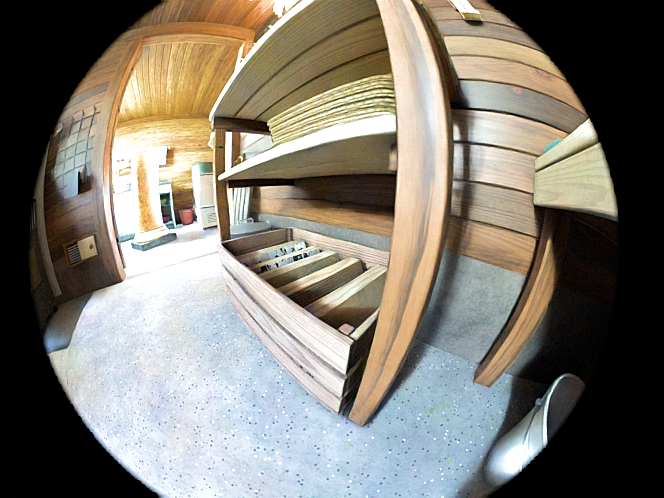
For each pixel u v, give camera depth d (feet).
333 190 1.940
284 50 0.612
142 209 3.998
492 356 0.816
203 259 3.612
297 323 0.824
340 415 0.908
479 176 0.898
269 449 0.611
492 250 0.944
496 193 0.834
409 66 0.250
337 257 1.879
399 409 0.896
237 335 1.639
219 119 1.451
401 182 0.384
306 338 0.803
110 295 1.650
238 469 0.400
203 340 1.476
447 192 0.319
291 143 0.678
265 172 1.387
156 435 0.344
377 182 1.539
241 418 0.803
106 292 1.674
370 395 0.650
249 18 1.545
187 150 7.863
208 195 6.500
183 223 8.248
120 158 4.588
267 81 0.986
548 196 0.387
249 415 0.843
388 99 0.499
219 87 5.385
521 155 0.585
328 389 0.853
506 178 0.741
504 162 0.714
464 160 0.944
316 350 0.769
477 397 0.754
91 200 1.272
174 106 5.408
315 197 2.173
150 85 2.673
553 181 0.311
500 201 0.824
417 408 0.867
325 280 1.353
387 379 0.554
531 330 0.559
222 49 2.800
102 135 0.968
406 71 0.262
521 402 0.425
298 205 2.454
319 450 0.640
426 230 0.370
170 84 3.453
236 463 0.442
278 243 2.426
